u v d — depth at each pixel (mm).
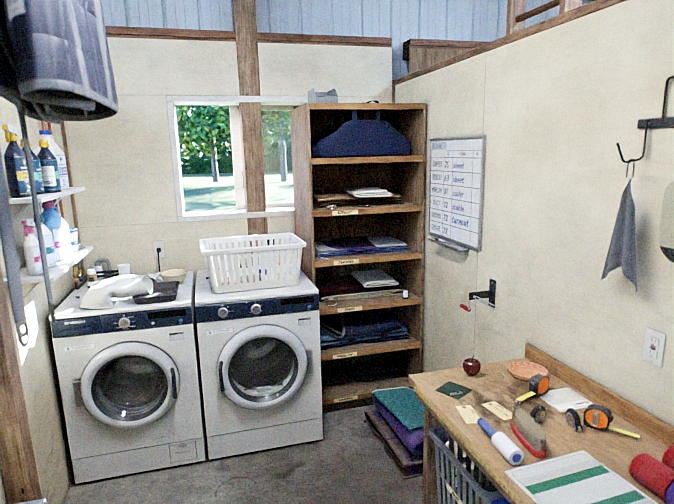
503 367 2108
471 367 2005
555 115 1918
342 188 3502
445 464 2086
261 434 2814
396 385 3376
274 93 3251
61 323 2391
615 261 1613
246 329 2638
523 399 1812
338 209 2990
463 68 2551
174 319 2536
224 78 3149
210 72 3119
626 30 1573
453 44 3516
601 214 1732
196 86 3113
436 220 2962
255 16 3124
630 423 1659
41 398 2285
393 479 2587
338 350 3212
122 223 3160
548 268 2028
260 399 2731
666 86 1442
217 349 2638
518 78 2121
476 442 1573
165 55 3030
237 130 3446
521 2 2426
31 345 2215
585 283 1833
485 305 2523
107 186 3092
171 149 3146
